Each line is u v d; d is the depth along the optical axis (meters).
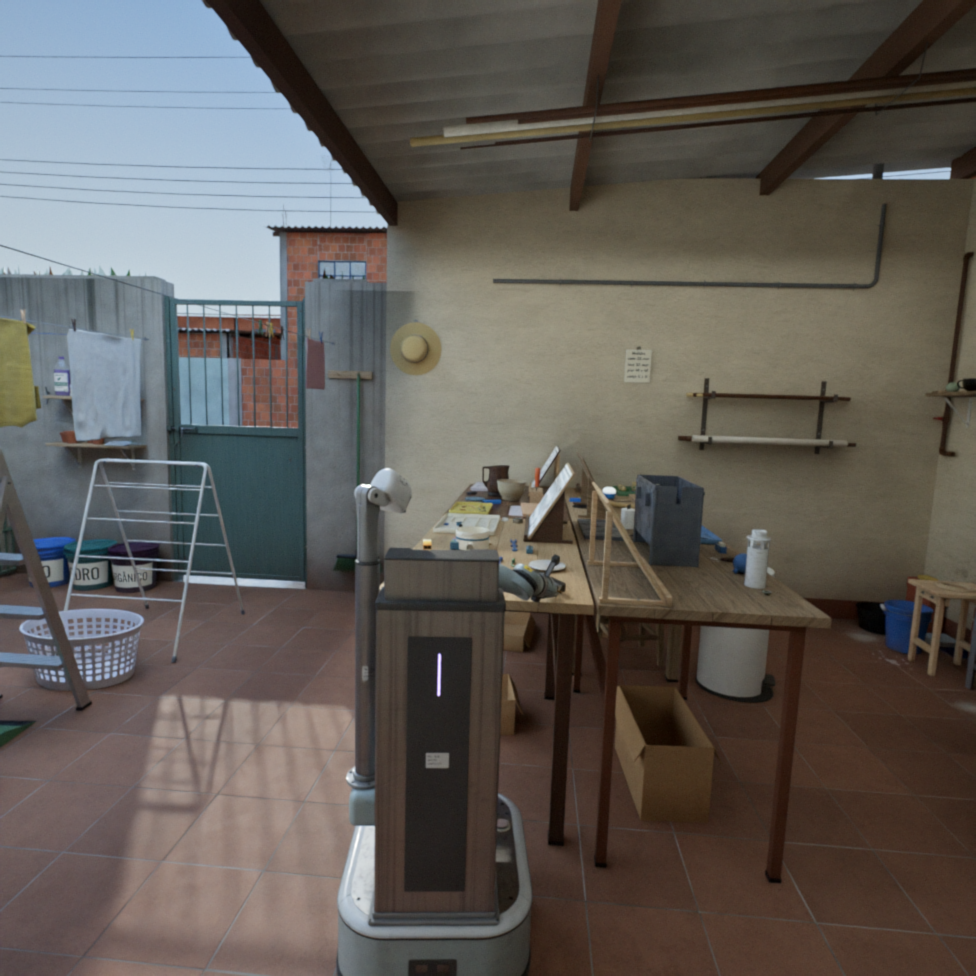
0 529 2.069
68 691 2.668
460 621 1.171
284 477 4.186
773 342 3.767
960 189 3.574
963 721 2.648
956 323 3.599
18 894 1.582
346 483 4.106
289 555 4.254
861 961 1.462
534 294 3.850
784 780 1.660
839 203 3.637
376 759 1.201
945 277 3.640
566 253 3.802
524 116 2.311
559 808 1.803
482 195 3.800
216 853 1.745
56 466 4.265
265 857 1.736
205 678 2.832
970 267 3.560
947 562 3.653
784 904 1.626
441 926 1.241
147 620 3.541
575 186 3.351
